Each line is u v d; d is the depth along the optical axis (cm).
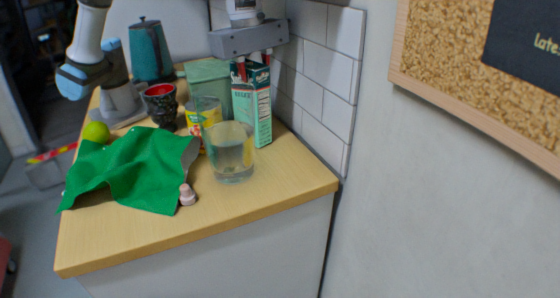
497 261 26.9
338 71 45.6
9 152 209.5
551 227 20.4
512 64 19.7
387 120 39.7
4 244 114.6
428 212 36.3
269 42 50.6
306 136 62.6
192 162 58.1
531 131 19.6
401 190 40.5
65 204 46.6
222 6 94.1
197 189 51.3
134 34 84.1
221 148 46.9
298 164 57.1
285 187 51.6
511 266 25.1
